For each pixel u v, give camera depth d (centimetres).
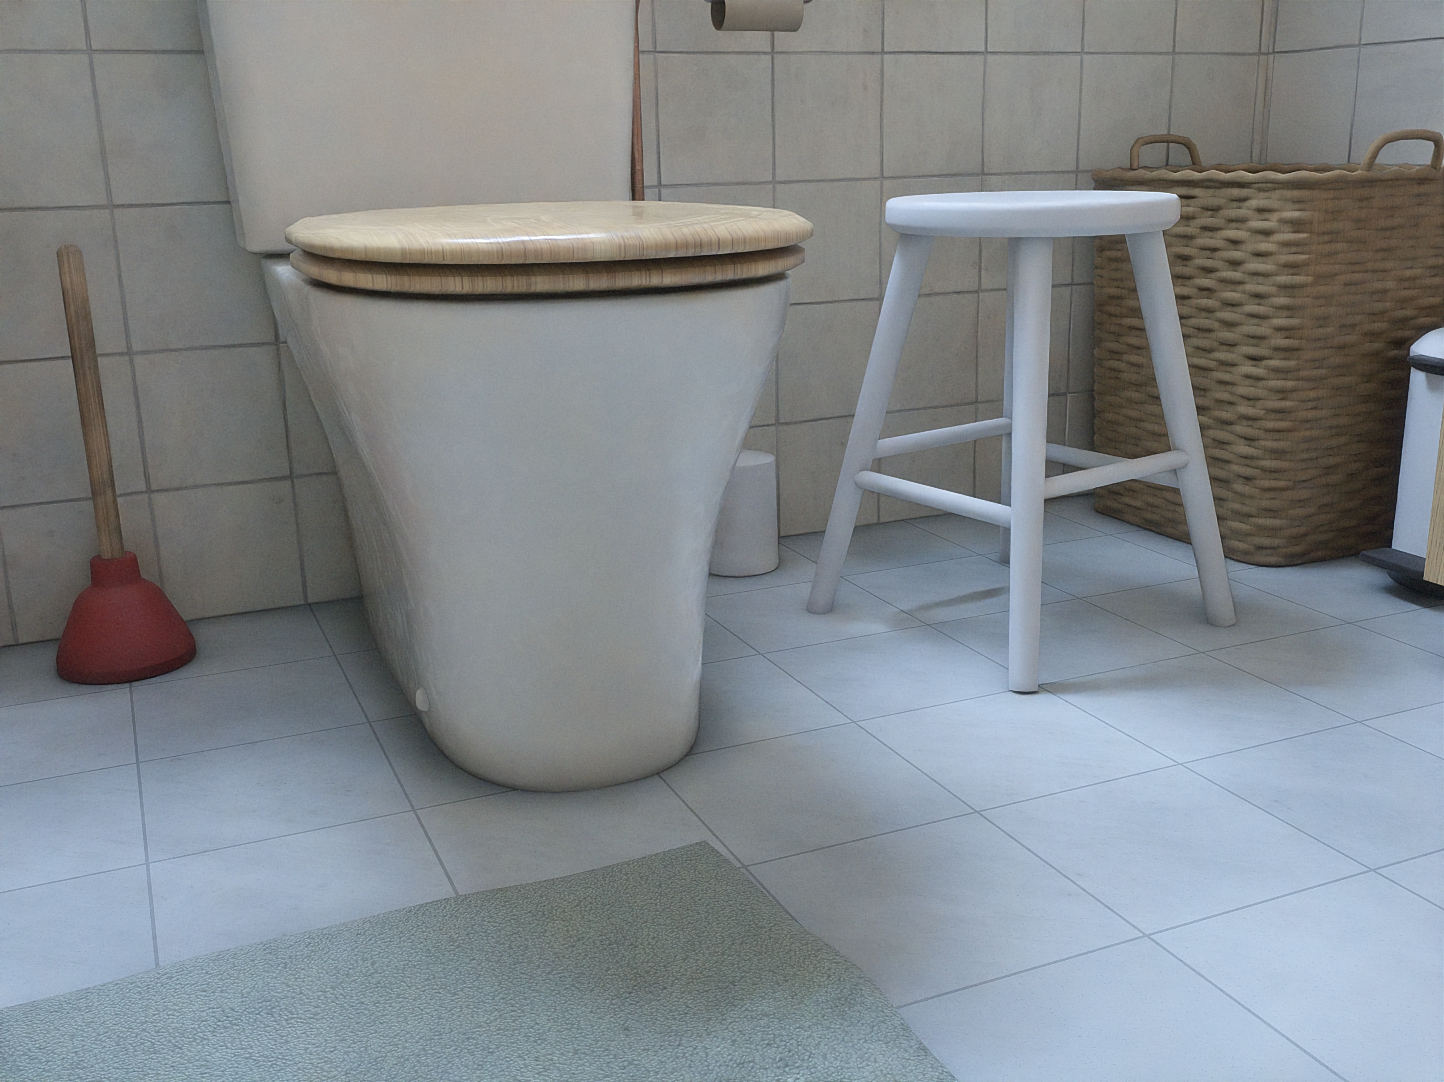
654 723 117.5
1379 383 169.2
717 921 94.2
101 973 92.3
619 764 116.9
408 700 134.5
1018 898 98.7
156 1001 86.9
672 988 87.5
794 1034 81.8
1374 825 107.8
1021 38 186.1
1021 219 131.2
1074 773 117.8
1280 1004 86.0
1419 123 181.3
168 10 145.9
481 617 112.1
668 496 107.8
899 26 178.7
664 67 168.0
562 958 91.2
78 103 144.7
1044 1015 85.5
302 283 113.0
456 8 138.6
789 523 189.6
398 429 105.6
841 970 88.0
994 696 134.3
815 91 176.3
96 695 139.9
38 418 150.2
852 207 182.2
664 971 89.3
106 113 145.9
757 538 172.2
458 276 94.0
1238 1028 83.8
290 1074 80.5
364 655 149.2
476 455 102.4
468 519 107.1
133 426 154.1
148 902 100.9
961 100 184.7
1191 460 147.3
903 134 182.6
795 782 117.3
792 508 189.2
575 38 144.1
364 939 93.0
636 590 111.7
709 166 173.2
